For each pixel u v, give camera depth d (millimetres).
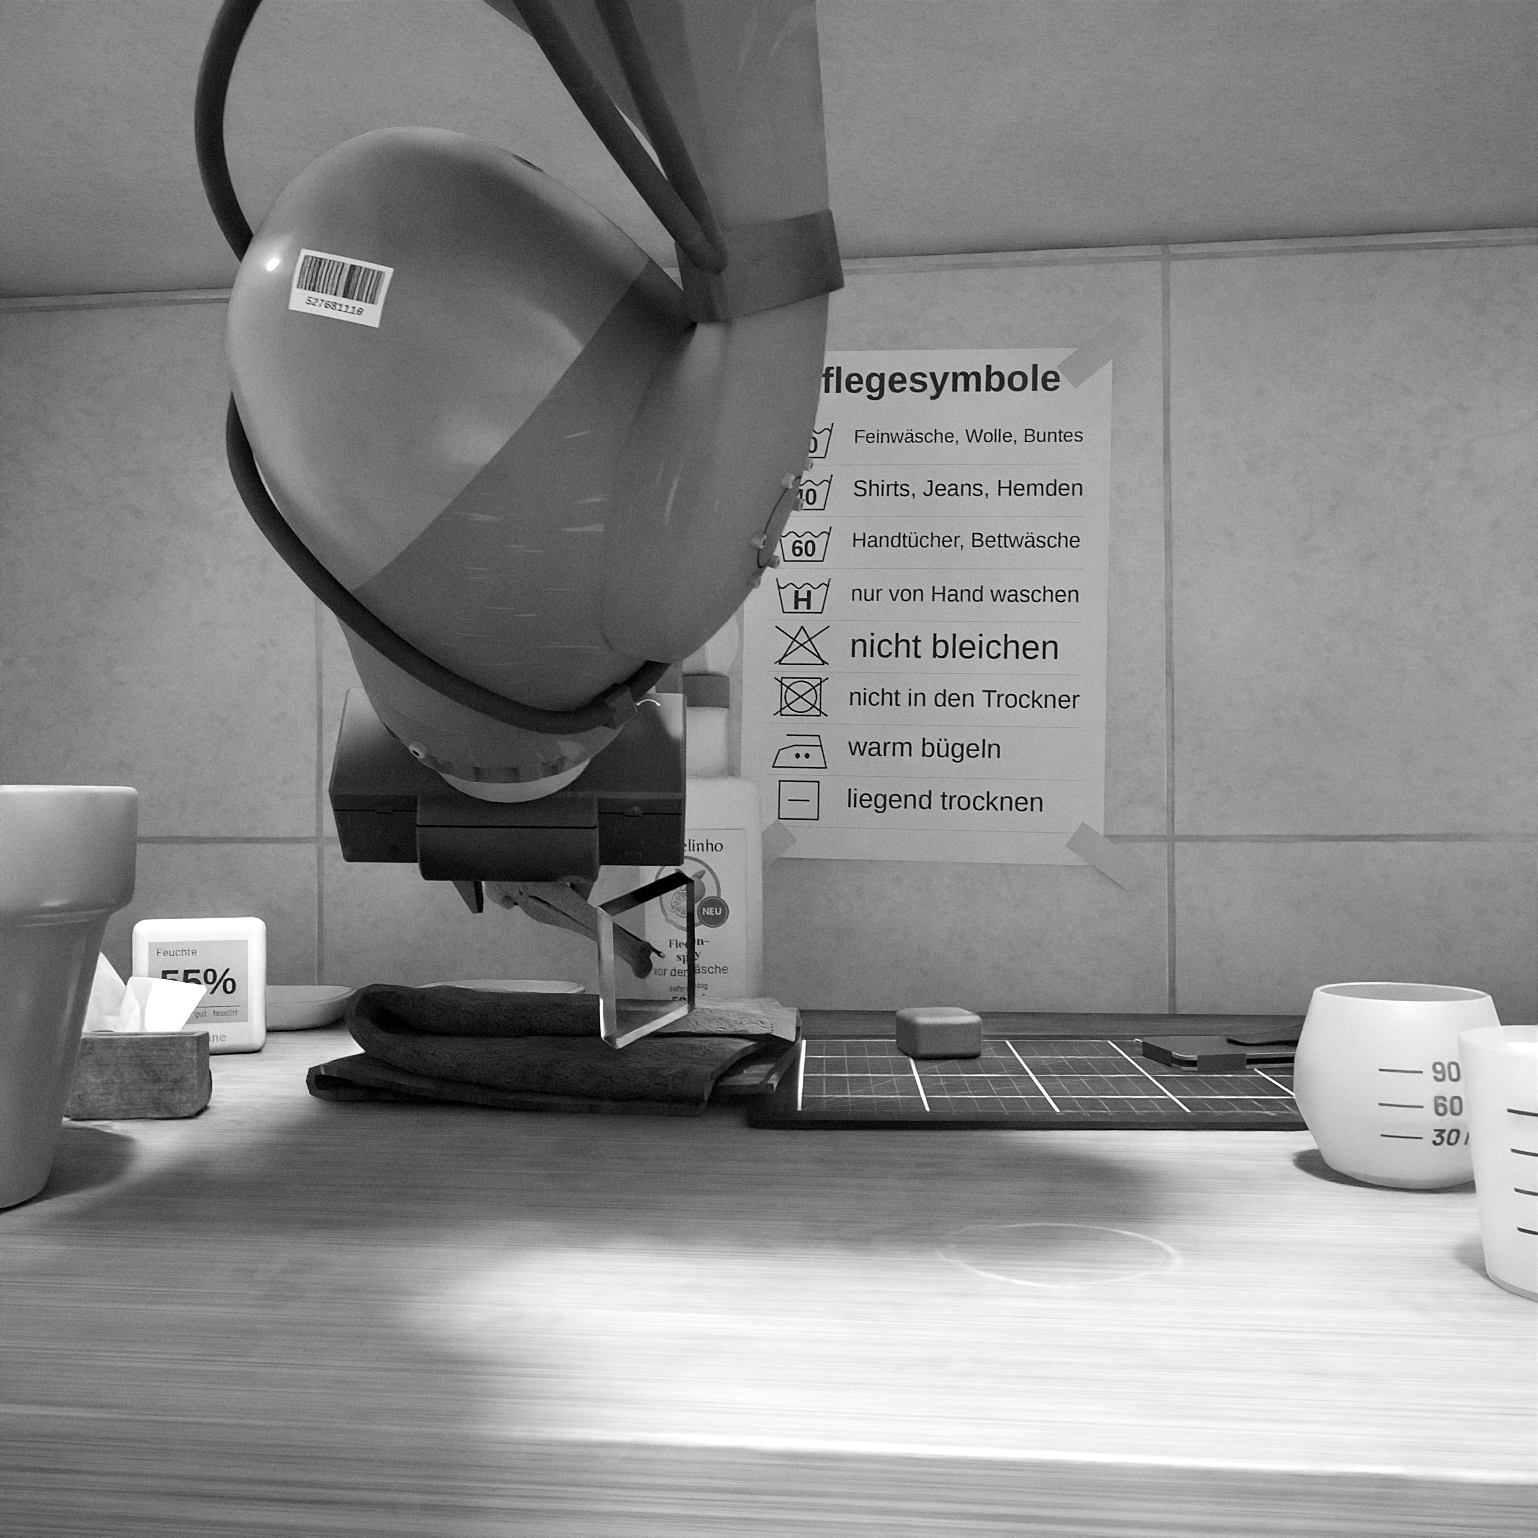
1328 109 760
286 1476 339
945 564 964
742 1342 385
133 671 1029
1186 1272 439
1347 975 934
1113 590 953
